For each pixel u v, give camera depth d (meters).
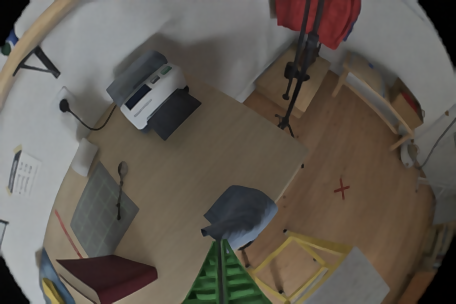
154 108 0.405
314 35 0.392
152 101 0.384
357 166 1.186
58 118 0.330
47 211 0.375
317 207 1.132
